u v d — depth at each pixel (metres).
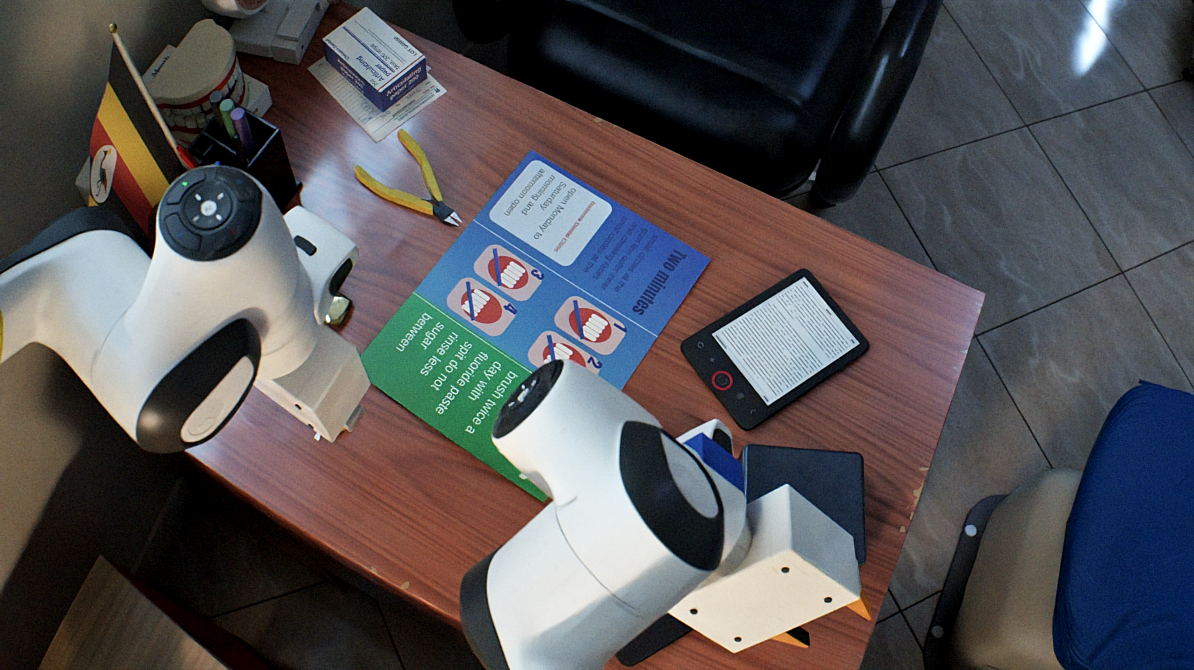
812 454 0.940
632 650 0.833
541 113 1.114
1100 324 2.095
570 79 1.439
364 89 1.048
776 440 0.992
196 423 0.512
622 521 0.547
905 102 2.266
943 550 1.754
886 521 0.977
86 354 0.475
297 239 0.656
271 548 1.424
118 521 1.167
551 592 0.545
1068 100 2.409
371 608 1.432
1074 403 1.980
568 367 0.626
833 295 1.093
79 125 0.850
